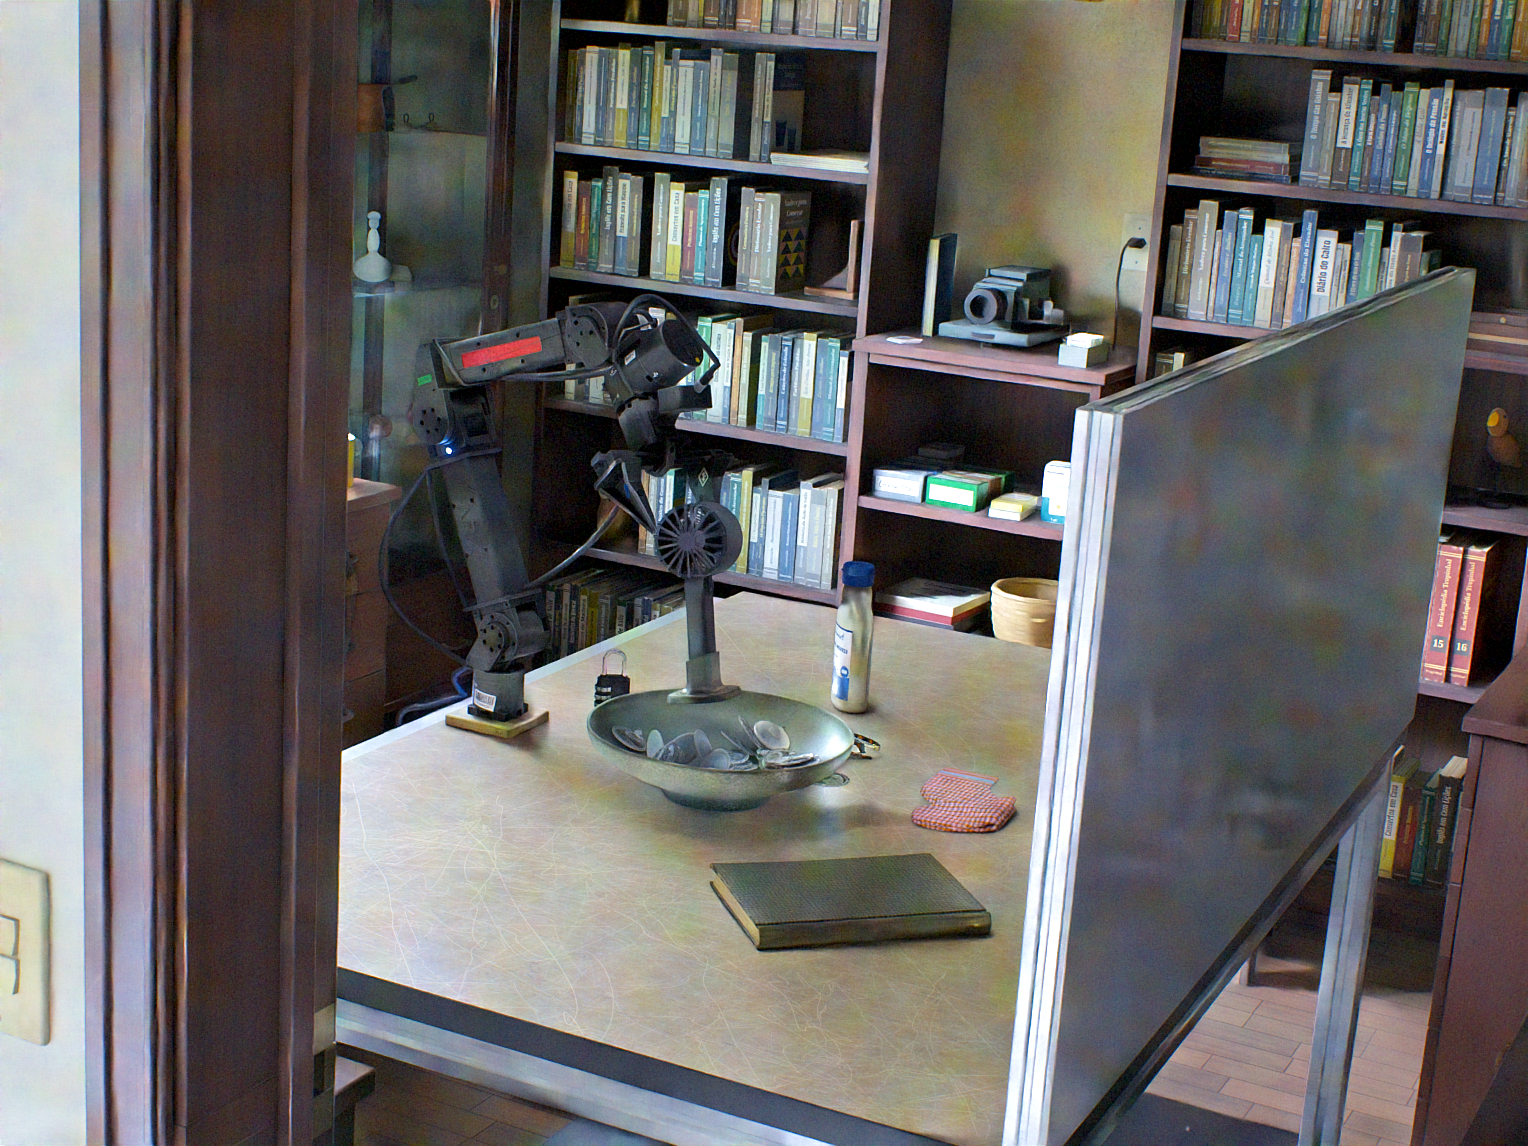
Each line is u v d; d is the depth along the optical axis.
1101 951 1.825
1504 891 3.295
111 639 1.367
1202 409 1.825
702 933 2.188
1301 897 4.674
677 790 2.450
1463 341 2.897
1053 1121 1.783
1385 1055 4.034
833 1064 1.935
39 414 1.377
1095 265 4.965
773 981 2.091
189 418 1.323
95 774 1.387
